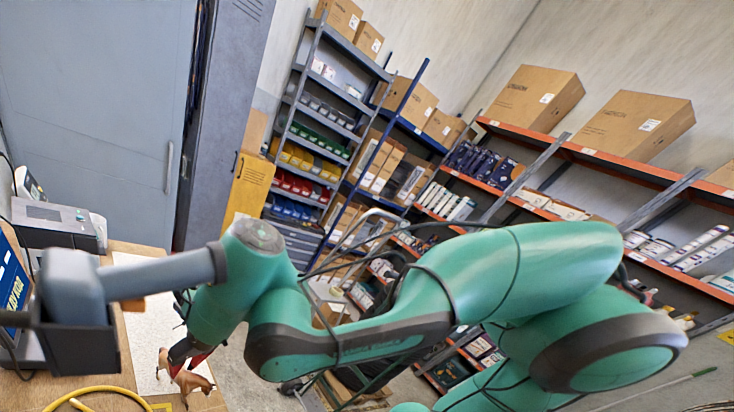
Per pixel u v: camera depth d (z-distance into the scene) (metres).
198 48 1.675
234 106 1.892
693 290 1.805
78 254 0.200
